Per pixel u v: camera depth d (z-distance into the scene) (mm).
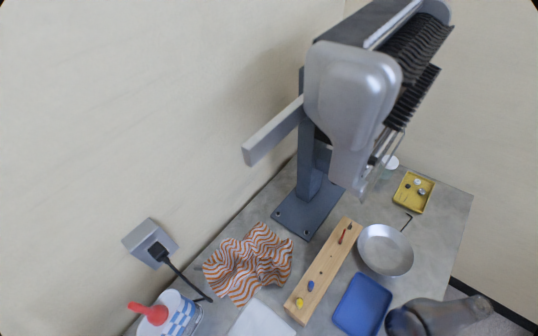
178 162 507
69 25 275
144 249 481
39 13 250
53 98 294
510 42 573
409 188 794
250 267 642
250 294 620
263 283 611
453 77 700
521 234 872
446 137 827
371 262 638
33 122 289
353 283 614
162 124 435
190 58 419
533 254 888
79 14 278
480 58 632
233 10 444
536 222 807
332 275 562
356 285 611
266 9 508
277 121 361
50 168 325
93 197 392
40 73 274
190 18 386
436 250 656
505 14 547
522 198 790
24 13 241
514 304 1111
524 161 718
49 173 327
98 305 507
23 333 395
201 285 646
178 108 447
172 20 365
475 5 573
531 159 702
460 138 798
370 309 573
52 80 285
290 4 560
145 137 419
